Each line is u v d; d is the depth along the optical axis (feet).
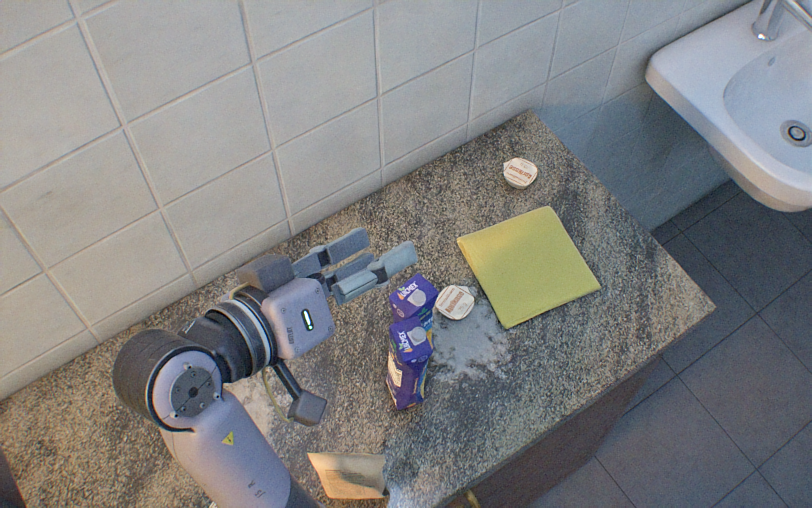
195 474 2.023
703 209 7.213
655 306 3.531
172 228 3.140
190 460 1.976
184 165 2.911
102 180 2.707
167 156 2.820
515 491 4.565
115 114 2.523
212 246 3.393
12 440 3.157
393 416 3.259
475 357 3.397
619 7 3.877
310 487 3.103
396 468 3.149
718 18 4.595
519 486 4.503
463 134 3.928
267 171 3.237
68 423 3.206
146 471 3.115
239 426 2.018
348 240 2.476
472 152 3.947
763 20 4.417
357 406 3.279
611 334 3.459
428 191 3.825
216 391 1.944
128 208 2.896
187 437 1.943
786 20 4.610
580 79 4.204
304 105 3.066
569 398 3.308
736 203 7.255
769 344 6.527
